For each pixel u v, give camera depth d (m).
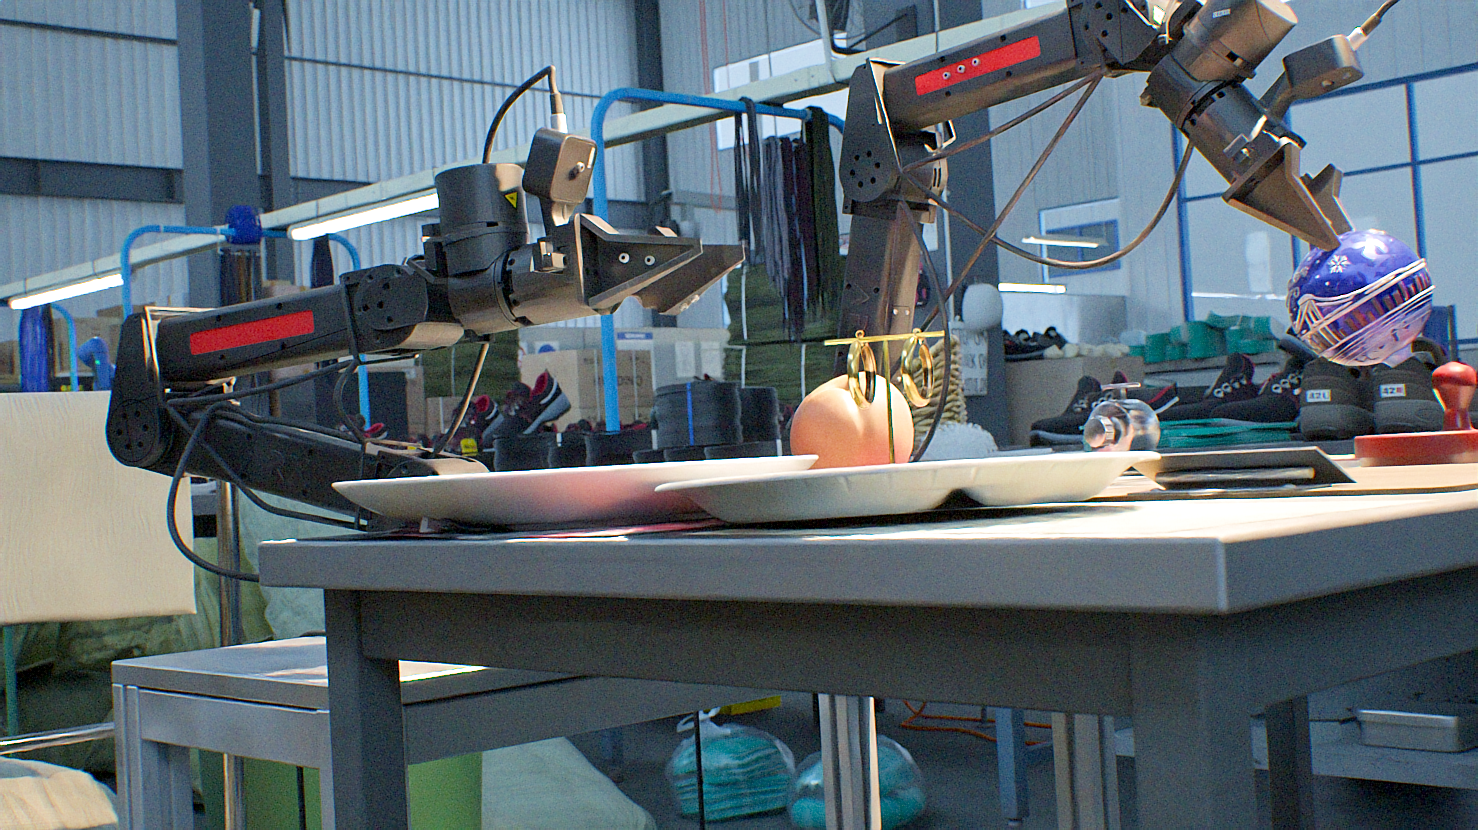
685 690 1.261
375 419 8.641
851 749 1.785
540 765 3.214
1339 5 13.193
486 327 1.267
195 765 4.148
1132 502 0.851
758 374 9.964
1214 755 0.594
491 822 2.965
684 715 5.467
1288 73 1.322
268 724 1.152
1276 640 0.635
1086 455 0.720
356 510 1.300
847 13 6.785
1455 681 2.899
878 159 1.532
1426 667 2.934
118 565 2.111
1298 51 1.316
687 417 3.870
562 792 3.107
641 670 0.807
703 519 0.919
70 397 2.096
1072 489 0.748
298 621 3.764
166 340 1.392
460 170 1.256
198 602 4.195
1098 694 0.629
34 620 2.039
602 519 0.891
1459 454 1.140
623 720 1.222
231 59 11.593
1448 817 3.486
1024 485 0.728
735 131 4.764
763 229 4.717
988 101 1.508
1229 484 0.876
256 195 11.658
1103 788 1.592
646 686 1.237
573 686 1.195
